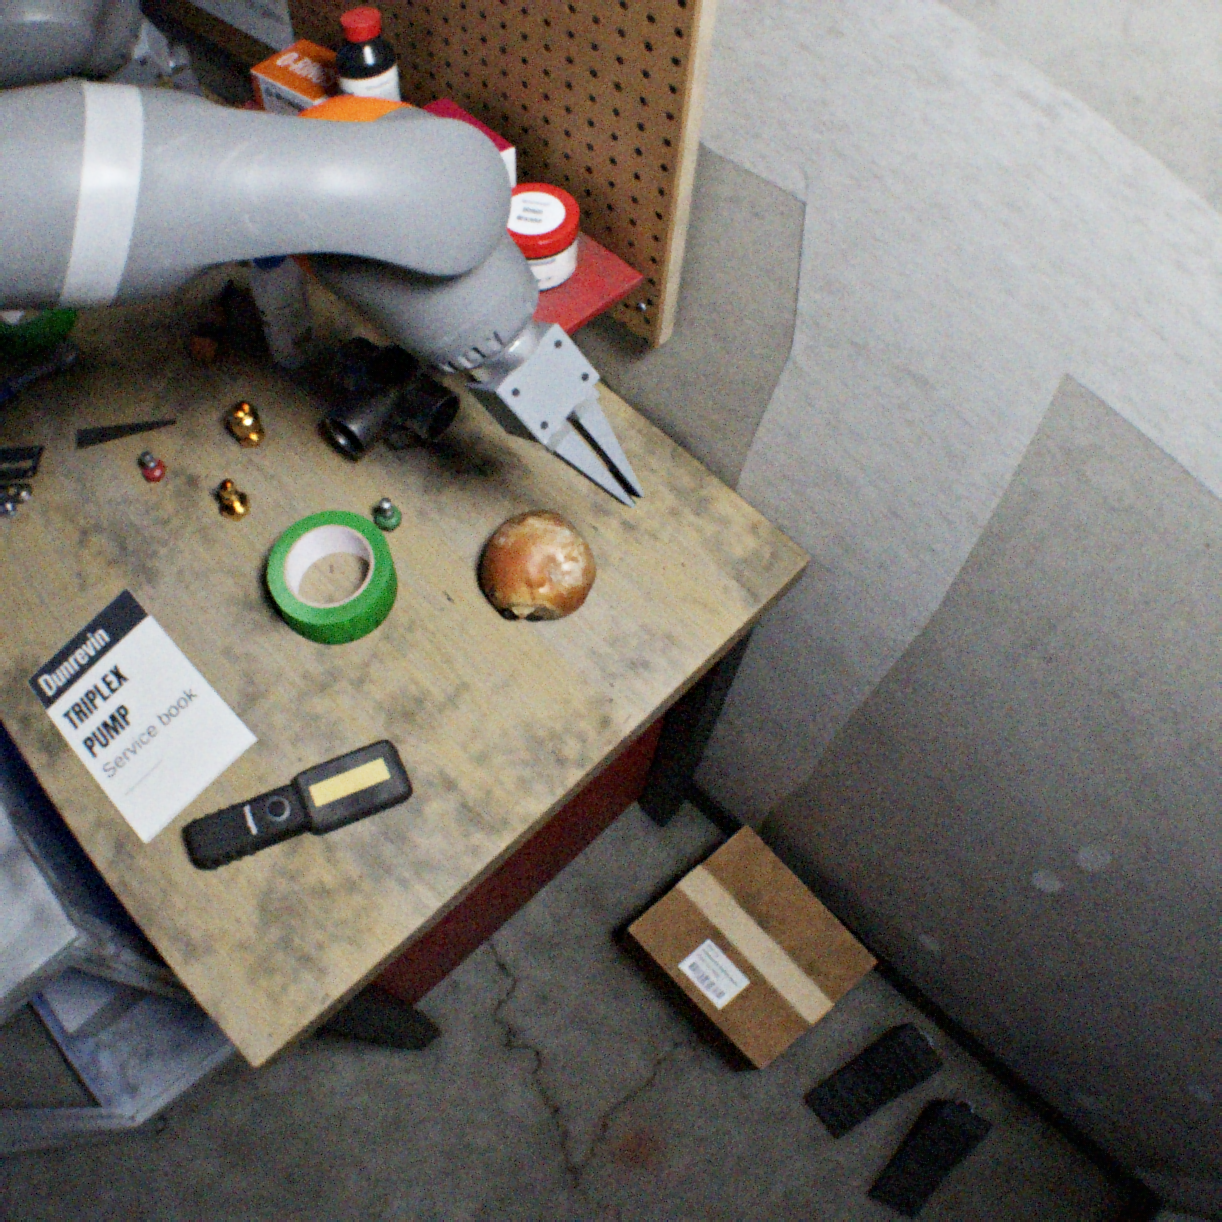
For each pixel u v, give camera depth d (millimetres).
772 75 612
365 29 754
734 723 1407
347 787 832
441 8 765
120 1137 1309
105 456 997
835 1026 1618
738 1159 1509
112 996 1339
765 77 618
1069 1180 1481
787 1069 1583
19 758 1493
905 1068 1511
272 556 903
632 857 1741
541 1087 1556
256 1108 1501
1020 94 485
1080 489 658
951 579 840
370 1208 1438
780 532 990
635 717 901
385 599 909
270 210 509
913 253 636
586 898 1705
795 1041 1606
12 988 742
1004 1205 1464
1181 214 457
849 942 1475
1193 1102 1075
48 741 857
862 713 1114
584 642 930
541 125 792
